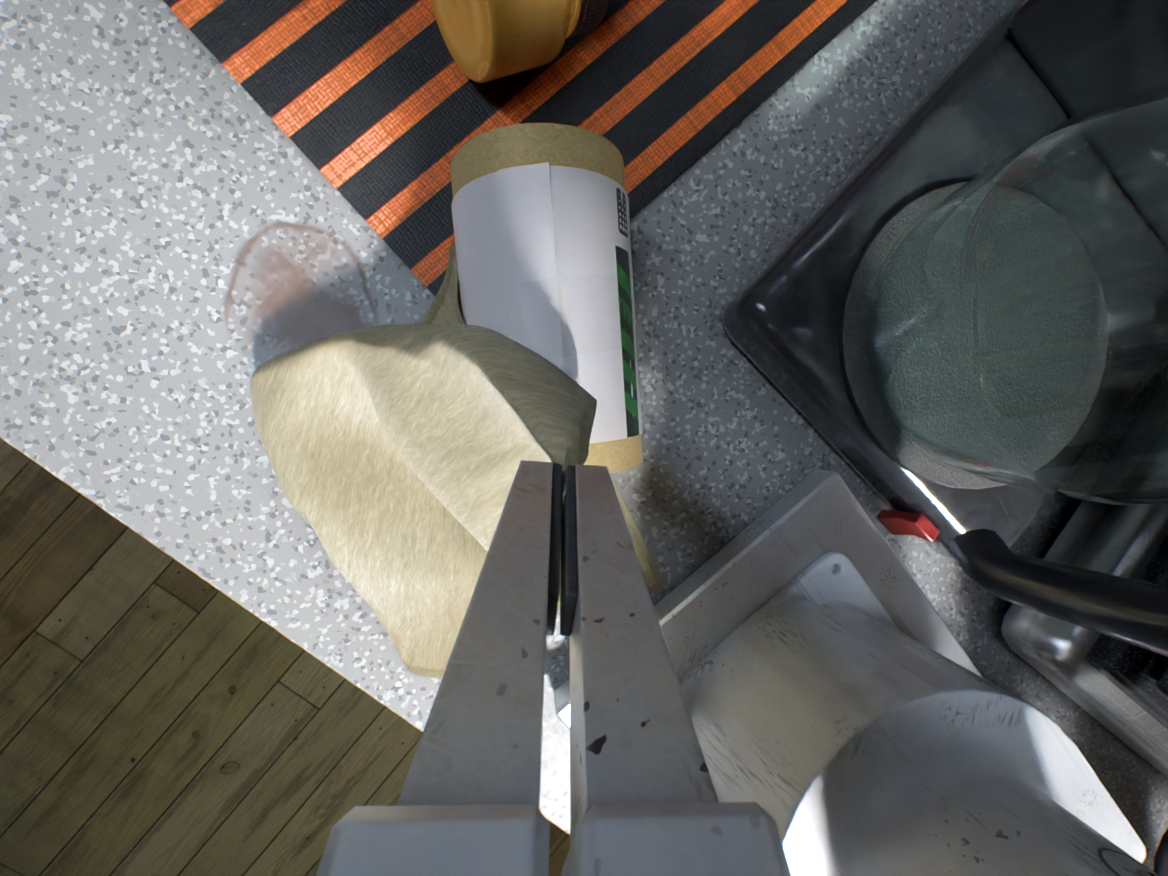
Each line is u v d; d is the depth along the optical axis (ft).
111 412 0.614
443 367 0.480
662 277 0.714
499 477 0.483
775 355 0.637
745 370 0.740
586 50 0.675
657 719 0.175
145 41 0.601
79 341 0.605
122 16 0.597
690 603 0.682
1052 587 0.426
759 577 0.696
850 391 0.617
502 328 0.479
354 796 3.580
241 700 3.431
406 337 0.516
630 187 0.693
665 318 0.718
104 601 3.275
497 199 0.464
